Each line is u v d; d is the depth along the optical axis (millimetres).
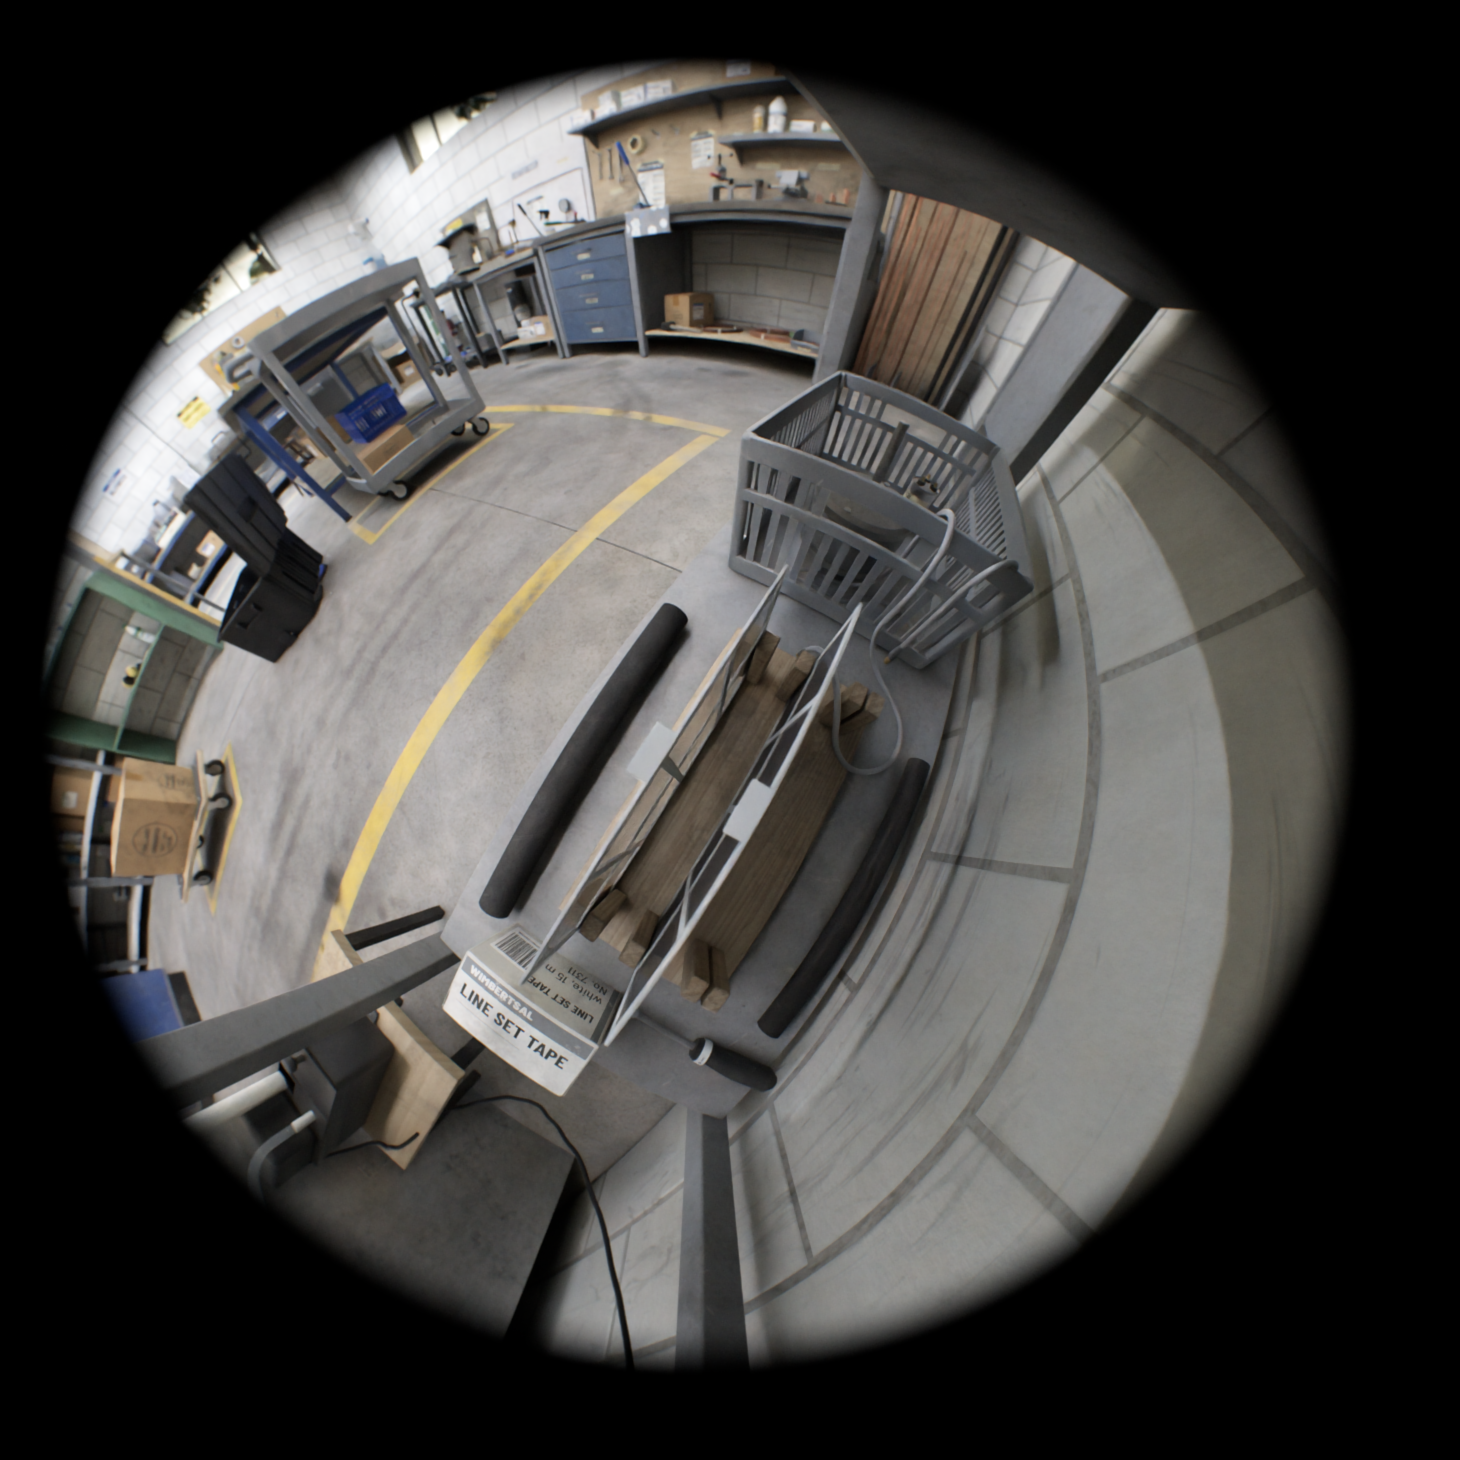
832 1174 98
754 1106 230
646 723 345
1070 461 225
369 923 425
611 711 313
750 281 931
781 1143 158
